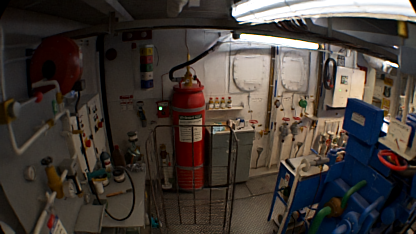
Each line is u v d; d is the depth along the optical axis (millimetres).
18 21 607
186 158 2683
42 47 762
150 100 2756
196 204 2660
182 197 2789
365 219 1235
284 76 3052
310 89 3276
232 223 2327
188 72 2490
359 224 1191
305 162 1591
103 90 2446
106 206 1294
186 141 2601
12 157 415
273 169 3450
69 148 986
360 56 3334
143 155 2755
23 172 469
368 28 1285
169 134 2978
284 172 1997
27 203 449
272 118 3233
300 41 2347
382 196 1190
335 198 1532
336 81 3010
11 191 371
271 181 3133
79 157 1033
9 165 390
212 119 3042
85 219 855
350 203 1458
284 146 3529
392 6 213
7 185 357
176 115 2538
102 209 953
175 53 2625
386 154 719
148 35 2339
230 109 2947
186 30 2552
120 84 2587
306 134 3543
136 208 1326
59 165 779
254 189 2962
